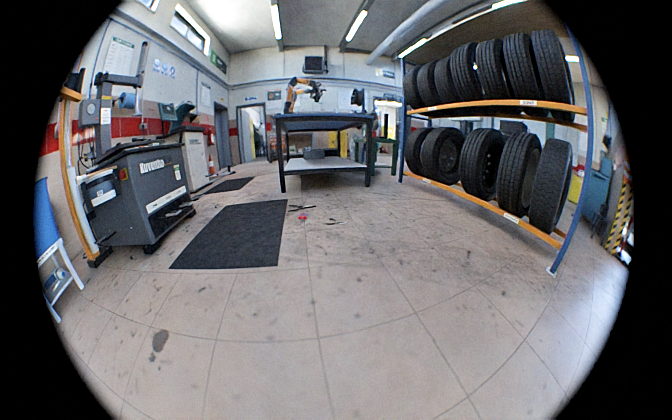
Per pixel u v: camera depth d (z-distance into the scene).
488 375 0.188
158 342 0.248
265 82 4.364
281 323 0.422
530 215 0.553
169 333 0.294
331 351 0.348
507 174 0.644
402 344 0.349
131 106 0.835
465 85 0.775
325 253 0.748
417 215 1.114
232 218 1.097
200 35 1.841
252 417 0.166
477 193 0.976
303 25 2.862
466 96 0.843
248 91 4.363
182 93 2.016
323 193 1.609
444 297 0.473
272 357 0.321
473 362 0.242
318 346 0.361
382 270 0.634
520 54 0.257
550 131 1.553
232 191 1.826
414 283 0.555
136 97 0.638
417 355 0.311
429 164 1.369
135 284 0.409
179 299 0.428
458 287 0.501
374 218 1.080
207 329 0.356
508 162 0.628
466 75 0.704
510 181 0.633
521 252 0.600
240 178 2.594
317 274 0.624
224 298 0.480
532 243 0.649
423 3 1.503
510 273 0.492
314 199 1.447
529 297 0.342
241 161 5.290
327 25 2.936
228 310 0.438
